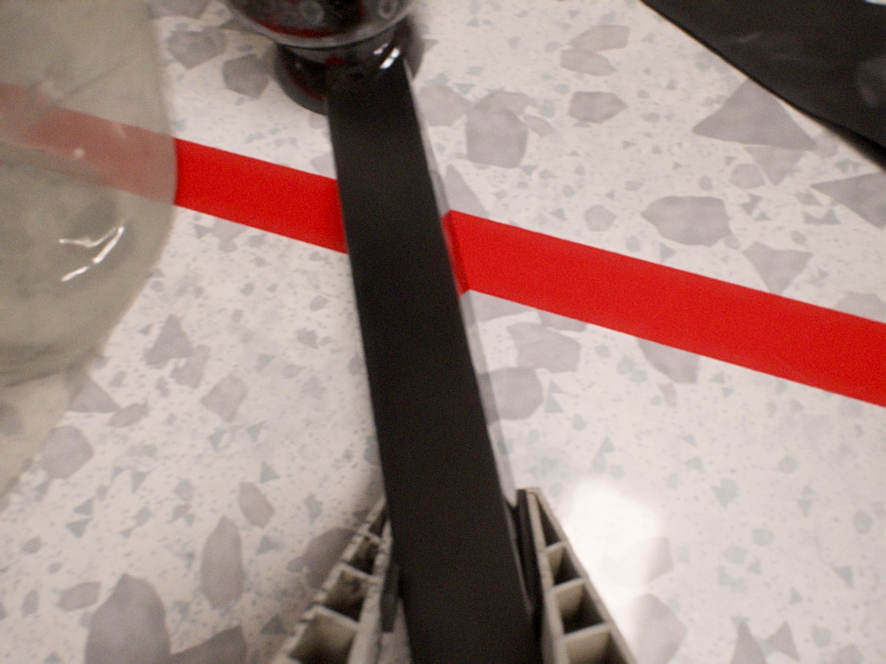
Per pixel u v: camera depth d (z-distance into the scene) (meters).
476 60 0.203
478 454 0.096
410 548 0.095
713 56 0.197
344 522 0.151
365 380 0.164
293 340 0.170
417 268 0.110
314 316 0.172
